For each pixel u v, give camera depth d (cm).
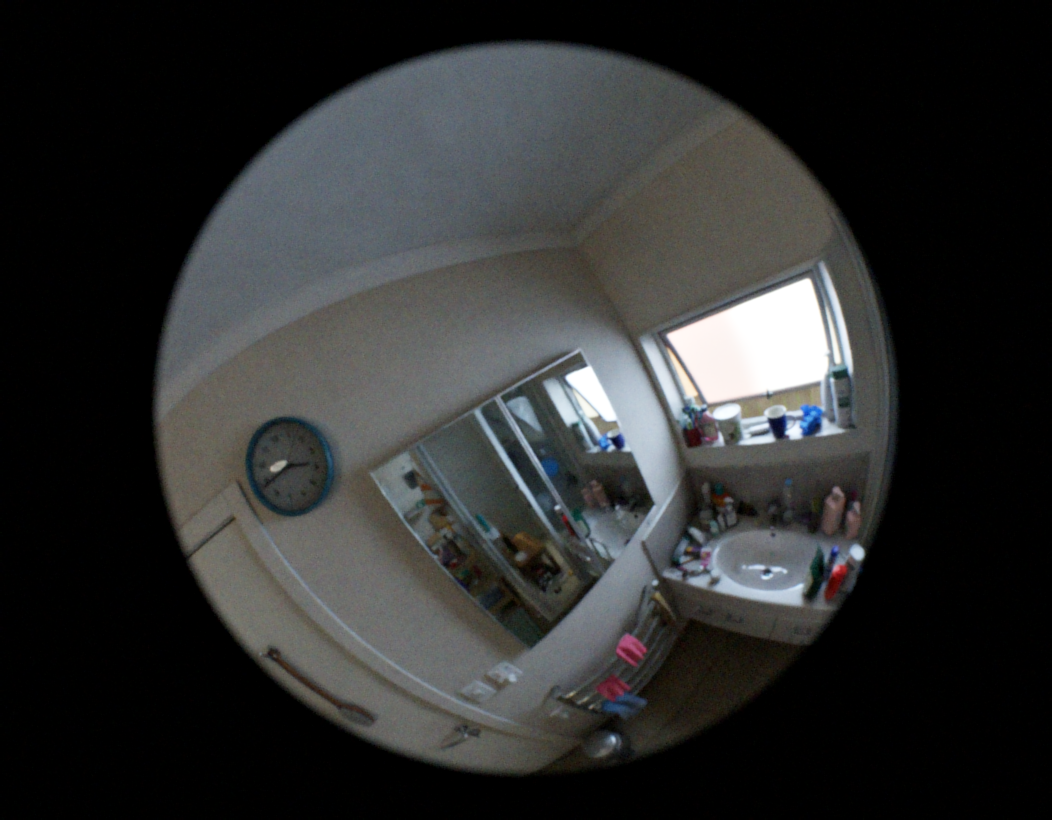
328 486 40.6
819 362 59.1
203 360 26.6
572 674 60.9
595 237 88.7
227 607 18.2
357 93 9.4
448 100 18.5
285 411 40.1
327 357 46.6
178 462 20.0
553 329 80.7
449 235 58.6
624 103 25.9
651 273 80.8
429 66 10.0
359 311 51.5
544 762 39.7
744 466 84.0
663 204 61.5
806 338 58.5
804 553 50.7
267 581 29.1
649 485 93.2
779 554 63.2
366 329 52.1
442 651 45.2
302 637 28.7
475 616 52.1
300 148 12.6
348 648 33.2
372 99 12.0
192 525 18.9
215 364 29.6
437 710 37.2
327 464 41.1
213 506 24.8
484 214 56.8
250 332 35.2
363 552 43.6
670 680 73.1
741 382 95.4
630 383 96.6
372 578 43.0
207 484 25.4
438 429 54.3
